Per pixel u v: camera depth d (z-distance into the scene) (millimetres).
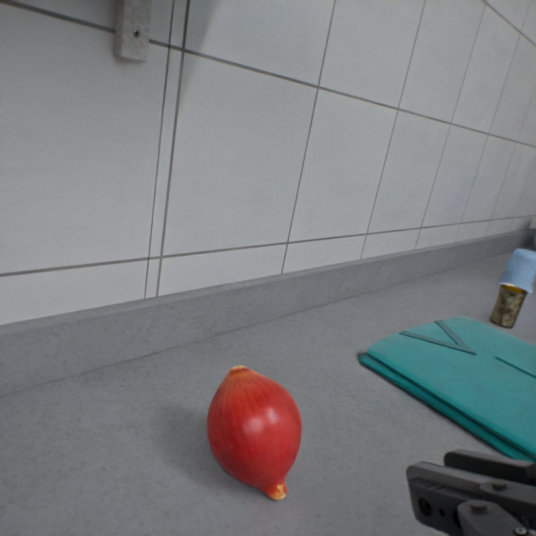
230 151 490
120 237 432
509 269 967
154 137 421
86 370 429
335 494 341
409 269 868
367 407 456
